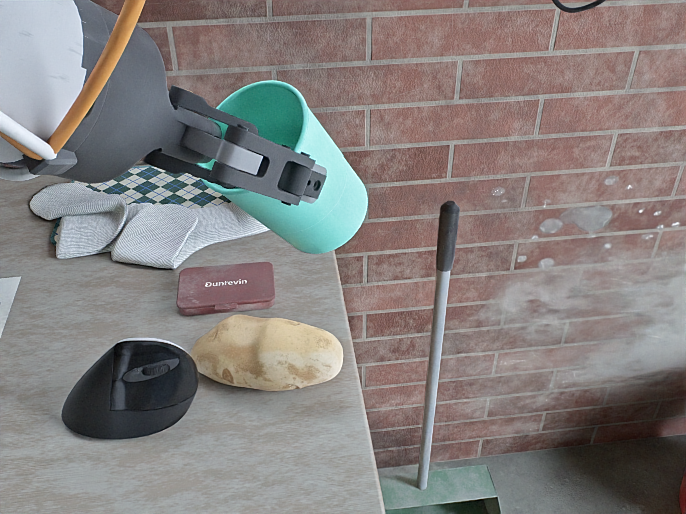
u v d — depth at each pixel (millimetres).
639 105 998
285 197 328
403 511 1357
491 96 959
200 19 846
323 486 532
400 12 872
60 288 727
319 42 882
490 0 878
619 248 1158
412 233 1084
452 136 989
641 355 1331
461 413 1366
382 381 1281
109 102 269
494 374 1309
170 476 540
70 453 558
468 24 893
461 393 1330
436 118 968
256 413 590
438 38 899
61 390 613
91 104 242
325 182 405
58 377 625
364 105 942
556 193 1073
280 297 713
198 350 604
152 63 288
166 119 295
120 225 786
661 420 1466
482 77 940
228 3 839
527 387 1344
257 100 419
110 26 273
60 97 252
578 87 968
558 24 909
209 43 865
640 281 1211
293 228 423
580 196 1083
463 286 1165
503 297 1192
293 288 725
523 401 1369
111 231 785
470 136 993
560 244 1136
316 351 577
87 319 688
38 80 243
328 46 887
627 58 951
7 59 232
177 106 302
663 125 1024
